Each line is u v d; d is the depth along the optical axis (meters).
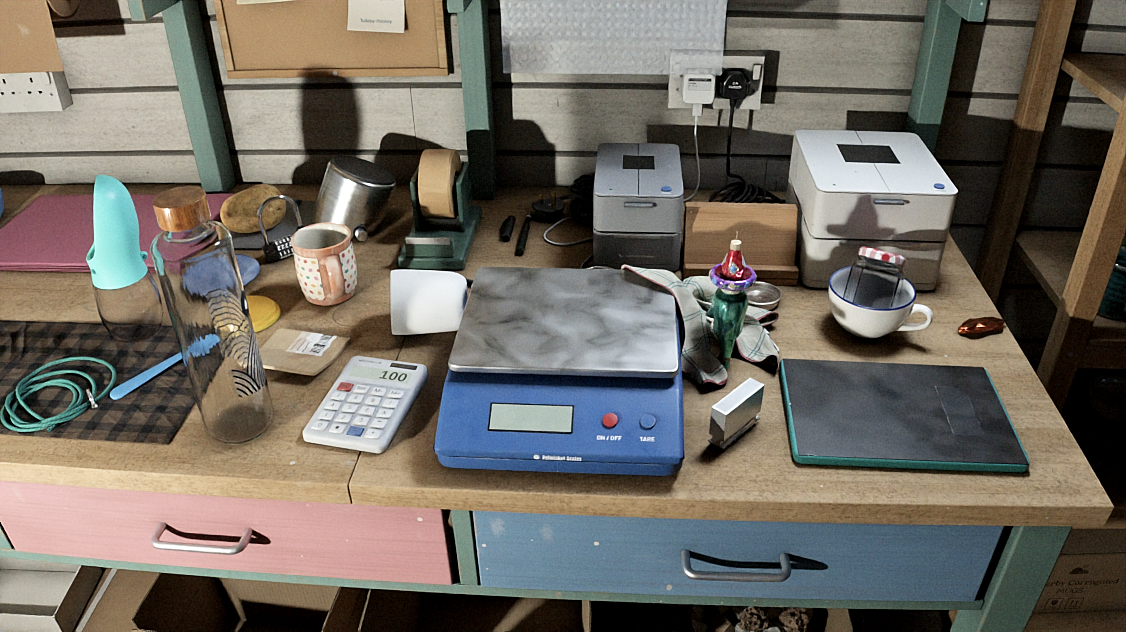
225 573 1.053
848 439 0.938
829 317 1.163
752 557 0.964
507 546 0.980
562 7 1.355
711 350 1.052
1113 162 1.084
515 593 1.031
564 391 0.935
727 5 1.335
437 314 1.100
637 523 0.946
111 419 0.998
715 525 0.940
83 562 1.067
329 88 1.453
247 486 0.922
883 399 0.995
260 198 1.345
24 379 1.054
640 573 0.990
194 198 0.826
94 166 1.560
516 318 1.016
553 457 0.896
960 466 0.905
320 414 0.981
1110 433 1.547
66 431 0.979
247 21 1.385
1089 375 1.664
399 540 0.988
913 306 1.081
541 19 1.367
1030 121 1.354
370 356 1.103
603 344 0.970
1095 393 1.604
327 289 1.182
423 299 1.093
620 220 1.221
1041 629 1.611
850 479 0.904
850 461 0.915
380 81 1.440
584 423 0.912
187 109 1.421
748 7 1.334
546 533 0.964
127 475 0.928
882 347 1.103
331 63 1.416
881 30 1.337
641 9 1.349
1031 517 0.871
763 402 1.015
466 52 1.341
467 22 1.315
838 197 1.141
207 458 0.943
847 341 1.115
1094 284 1.164
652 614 1.646
